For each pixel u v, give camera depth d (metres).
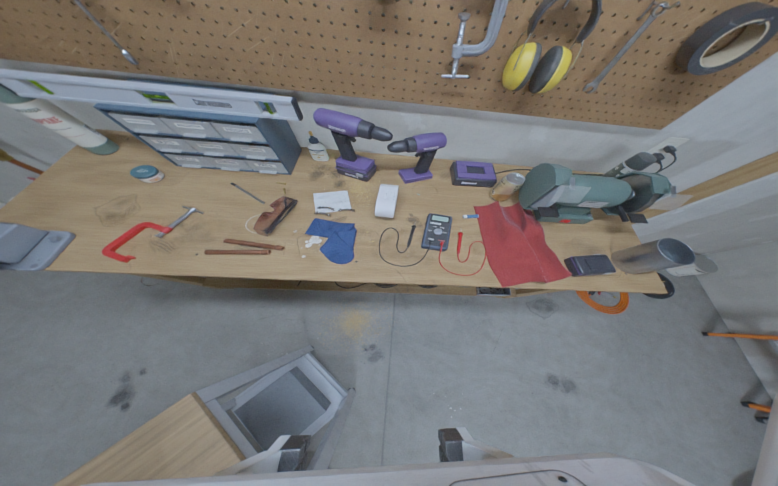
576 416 1.222
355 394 1.169
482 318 1.429
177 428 0.448
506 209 0.763
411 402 1.177
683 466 1.162
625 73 0.531
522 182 0.675
